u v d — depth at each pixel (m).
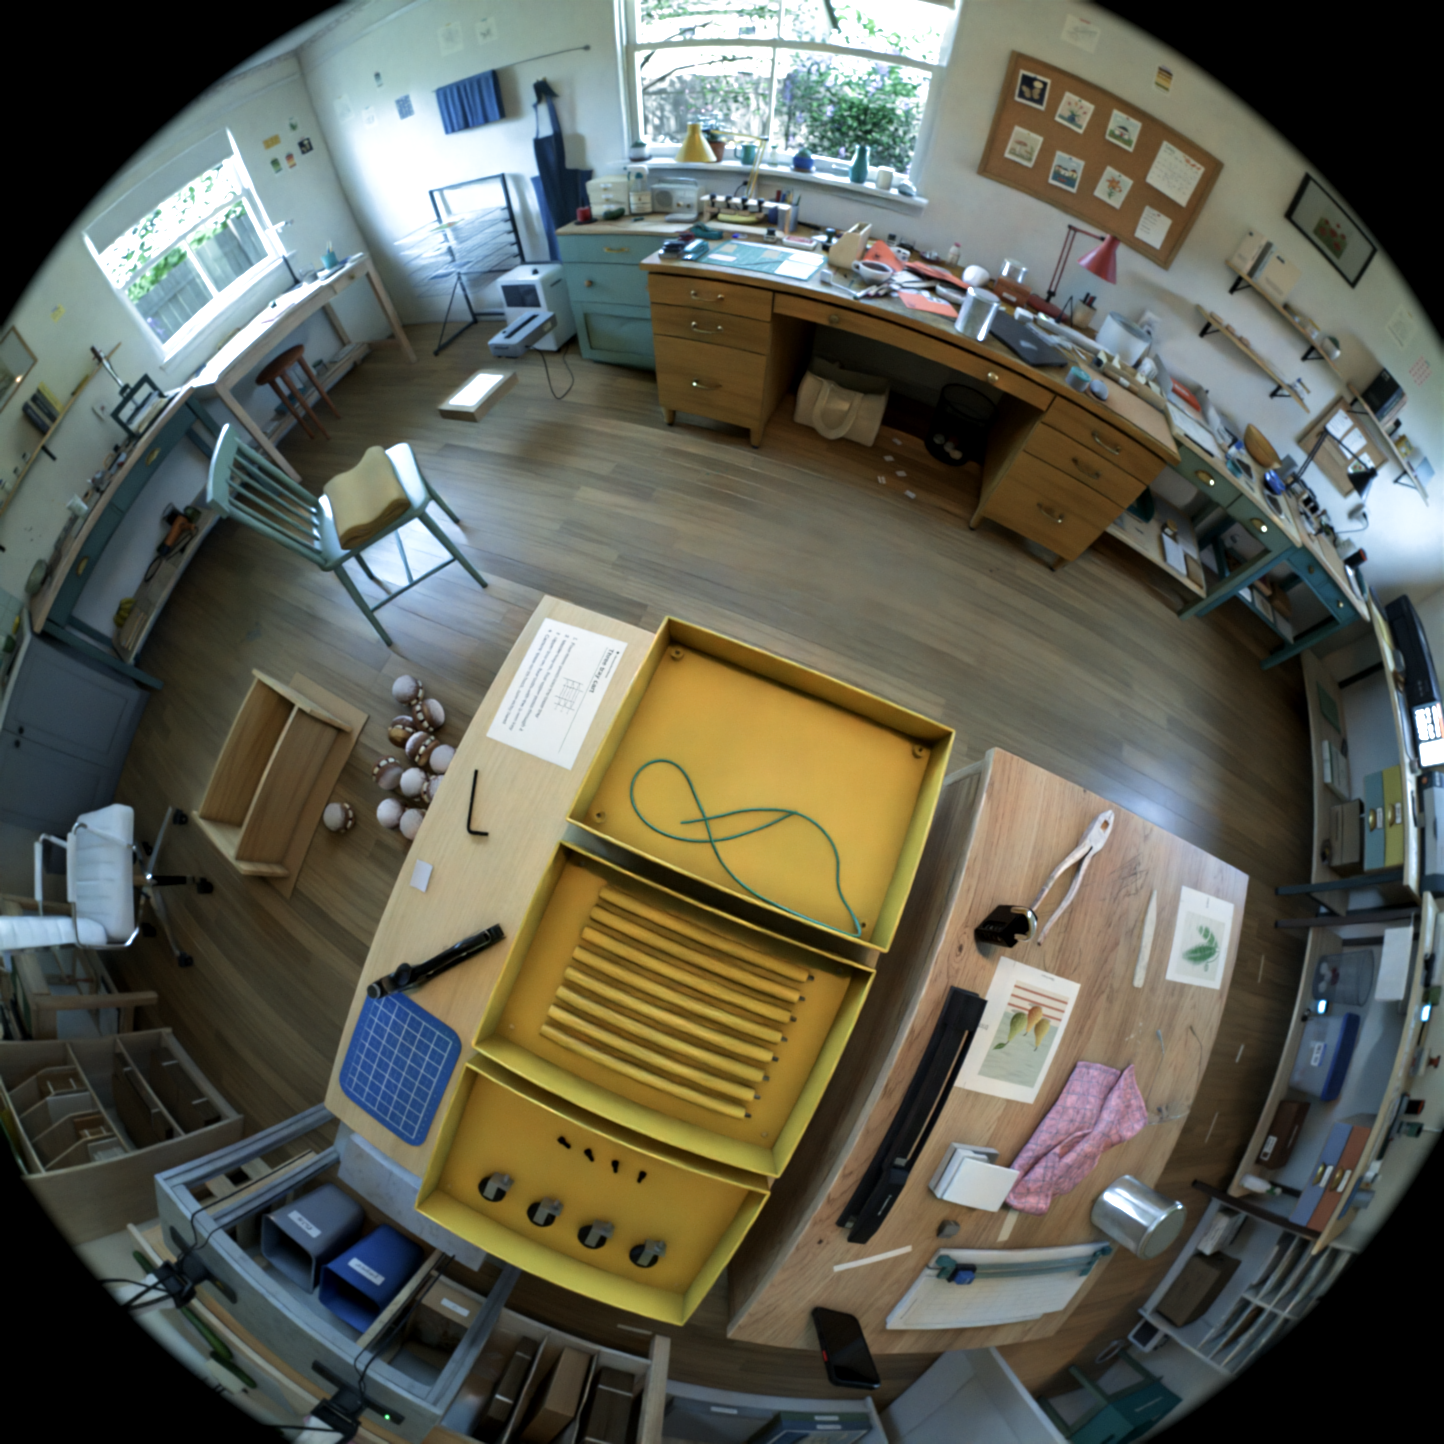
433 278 1.601
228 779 1.186
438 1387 0.223
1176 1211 0.260
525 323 1.552
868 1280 0.373
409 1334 0.583
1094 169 0.547
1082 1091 0.432
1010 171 0.734
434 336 2.151
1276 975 1.126
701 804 0.626
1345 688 1.311
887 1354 0.760
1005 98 0.452
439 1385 0.229
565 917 0.592
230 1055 1.025
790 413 1.840
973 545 1.651
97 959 0.865
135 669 1.261
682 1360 0.777
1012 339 0.978
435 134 0.893
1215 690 1.513
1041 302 1.098
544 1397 0.465
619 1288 0.401
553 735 0.665
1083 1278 0.319
